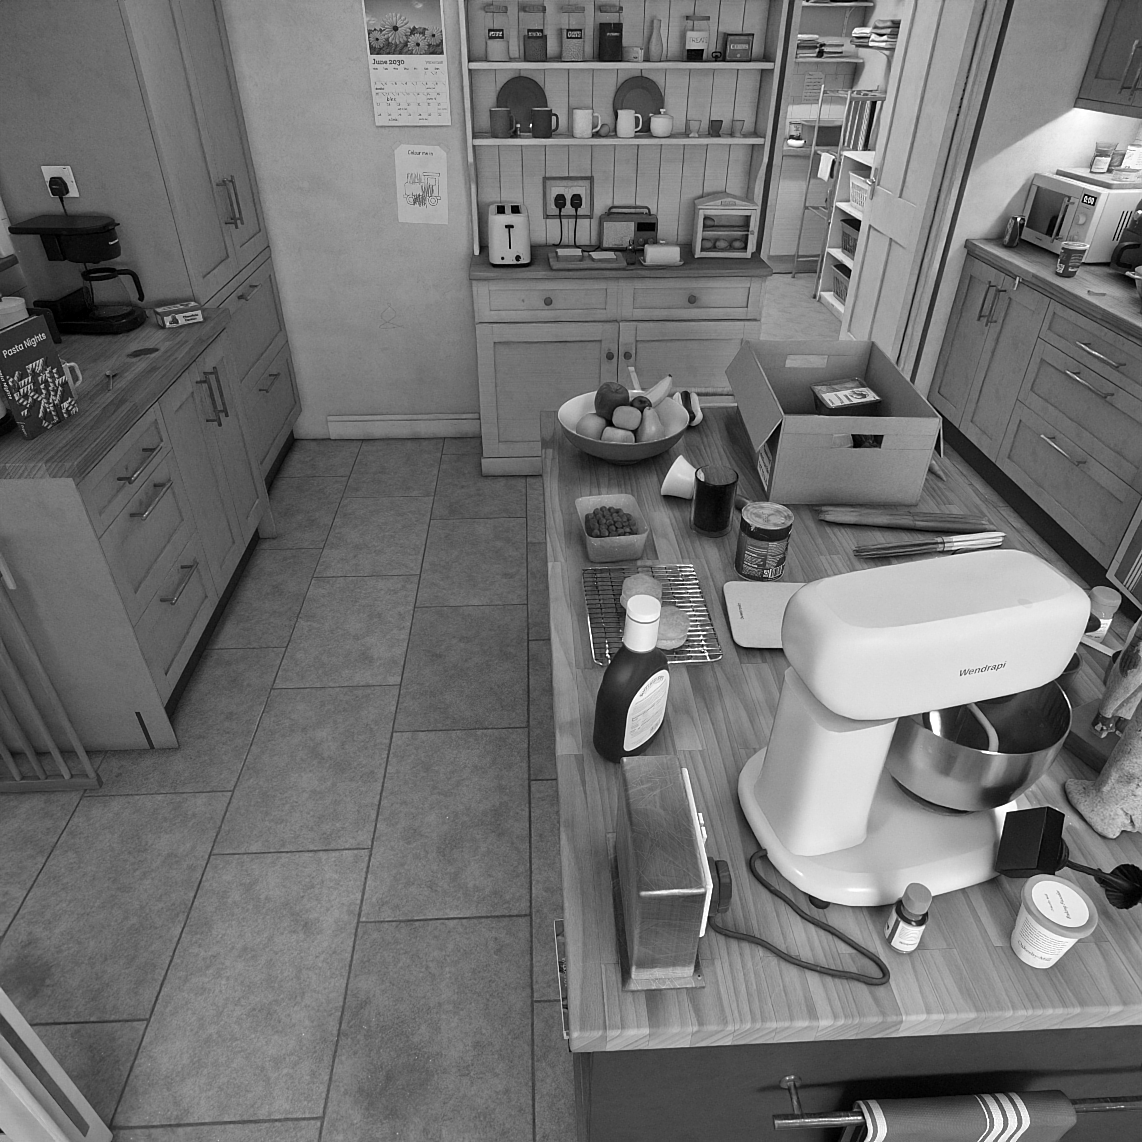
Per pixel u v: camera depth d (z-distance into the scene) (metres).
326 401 3.856
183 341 2.426
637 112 3.197
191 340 2.434
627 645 0.976
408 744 2.306
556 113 3.200
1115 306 2.735
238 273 3.063
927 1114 0.861
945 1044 0.869
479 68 2.954
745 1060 0.868
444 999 1.708
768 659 1.234
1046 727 0.928
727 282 3.221
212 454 2.587
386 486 3.564
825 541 1.510
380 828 2.068
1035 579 0.808
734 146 3.297
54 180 2.437
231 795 2.156
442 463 3.747
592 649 1.228
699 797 1.016
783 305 5.795
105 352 2.346
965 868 0.896
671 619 1.212
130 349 2.368
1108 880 0.864
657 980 0.819
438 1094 1.558
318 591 2.915
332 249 3.465
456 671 2.561
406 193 3.353
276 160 3.261
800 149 5.932
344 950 1.797
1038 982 0.822
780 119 3.263
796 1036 0.801
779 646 1.234
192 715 2.399
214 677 2.536
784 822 0.911
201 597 2.493
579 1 2.995
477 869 1.969
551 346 3.325
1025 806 0.964
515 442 3.557
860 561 1.455
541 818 2.094
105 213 2.528
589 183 3.365
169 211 2.533
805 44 5.902
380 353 3.735
